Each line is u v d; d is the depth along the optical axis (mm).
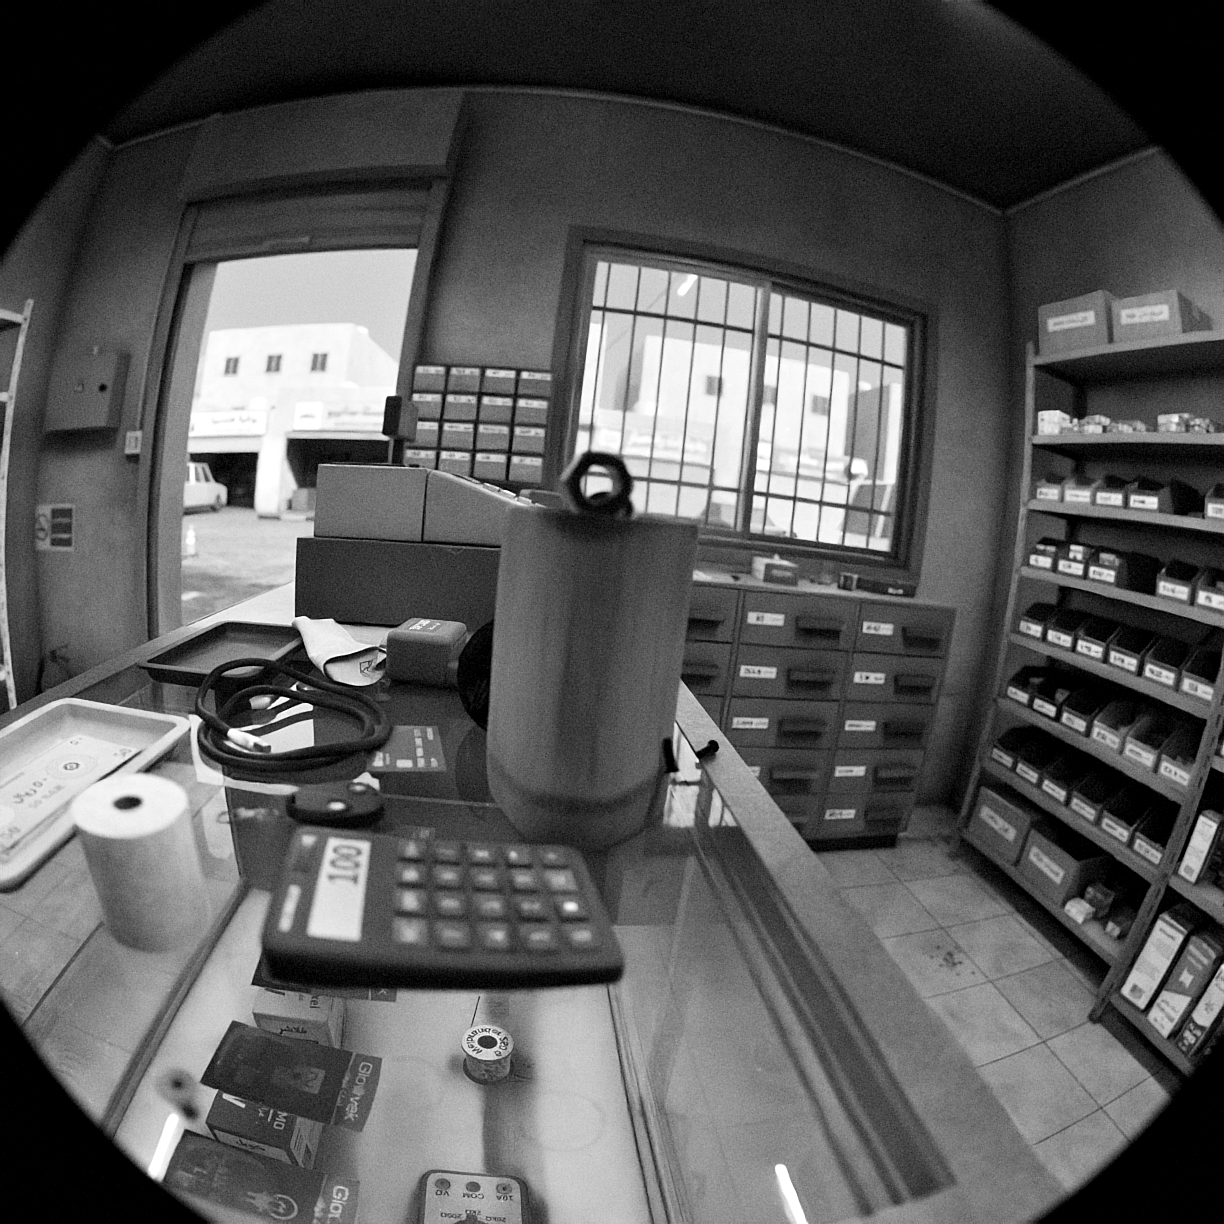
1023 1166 119
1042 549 1869
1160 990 993
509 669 352
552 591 314
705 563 2297
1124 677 1421
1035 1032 1166
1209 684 1112
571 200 1969
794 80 1627
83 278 1695
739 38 1423
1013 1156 125
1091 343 1499
